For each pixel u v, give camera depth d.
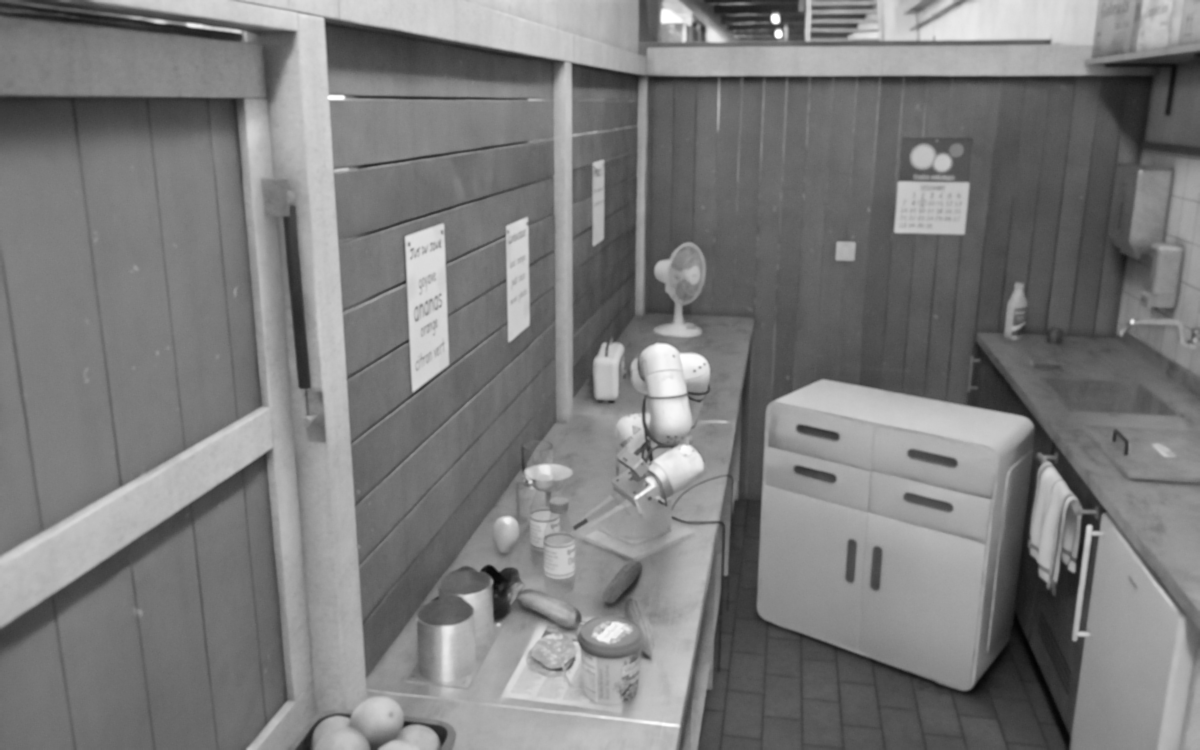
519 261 2.612
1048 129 4.295
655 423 1.998
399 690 1.725
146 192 1.129
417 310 1.898
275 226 1.391
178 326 1.202
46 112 0.972
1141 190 3.907
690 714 2.473
